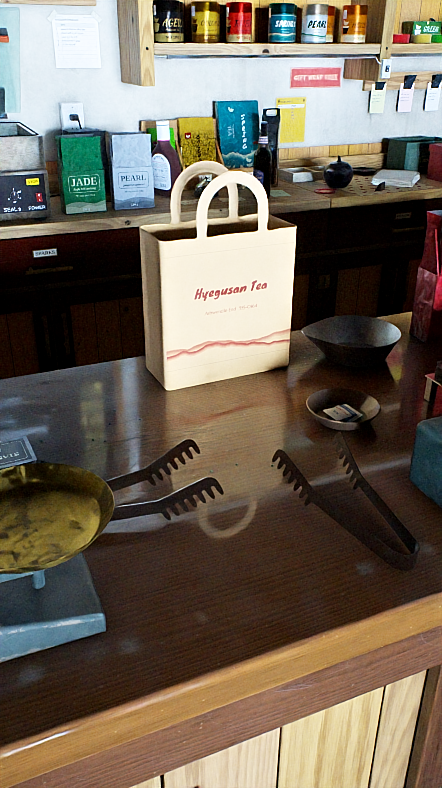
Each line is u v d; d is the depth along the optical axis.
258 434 0.935
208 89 2.459
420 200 2.479
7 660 0.592
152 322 1.047
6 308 2.043
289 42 2.286
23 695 0.563
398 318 1.328
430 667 0.747
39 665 0.590
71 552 0.565
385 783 0.863
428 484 0.786
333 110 2.687
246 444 0.912
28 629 0.585
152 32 2.090
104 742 0.560
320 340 1.117
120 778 0.616
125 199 2.139
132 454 0.888
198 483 0.749
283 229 1.015
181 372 1.045
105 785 0.611
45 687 0.570
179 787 0.693
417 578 0.688
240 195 2.355
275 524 0.762
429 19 2.673
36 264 2.023
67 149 1.997
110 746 0.565
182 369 1.043
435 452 0.764
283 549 0.725
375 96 2.714
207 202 0.945
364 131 2.780
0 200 1.918
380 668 0.708
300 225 2.322
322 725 0.751
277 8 2.234
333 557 0.714
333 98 2.666
